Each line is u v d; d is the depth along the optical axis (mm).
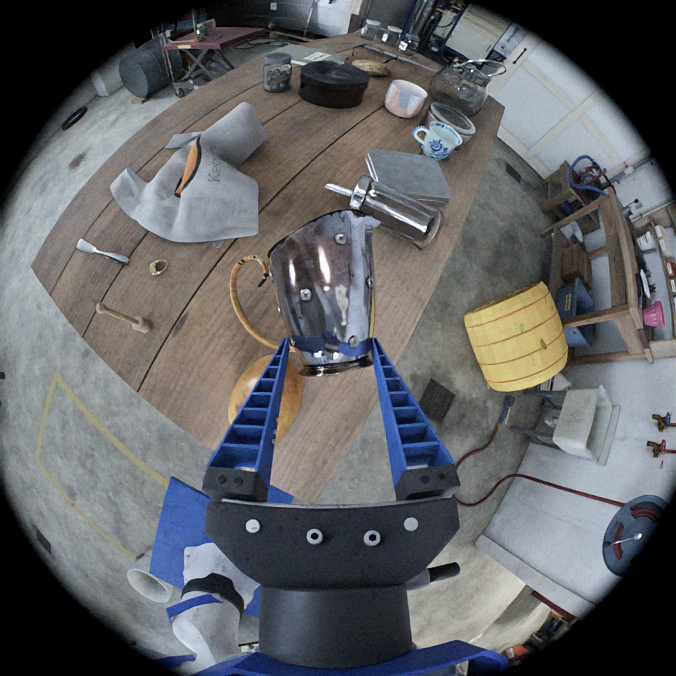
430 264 384
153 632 670
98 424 922
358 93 372
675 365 493
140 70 754
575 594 395
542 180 1891
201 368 303
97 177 286
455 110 394
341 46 466
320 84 336
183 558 359
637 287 654
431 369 1299
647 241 739
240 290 324
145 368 286
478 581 1209
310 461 315
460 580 1185
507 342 976
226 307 318
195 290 312
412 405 144
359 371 342
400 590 58
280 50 396
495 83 1239
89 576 655
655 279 726
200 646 129
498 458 1330
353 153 388
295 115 379
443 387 1302
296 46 410
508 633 1196
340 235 165
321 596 51
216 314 314
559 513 857
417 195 368
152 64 777
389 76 464
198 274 315
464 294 1400
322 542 72
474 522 1252
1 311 728
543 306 898
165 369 292
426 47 1727
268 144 359
